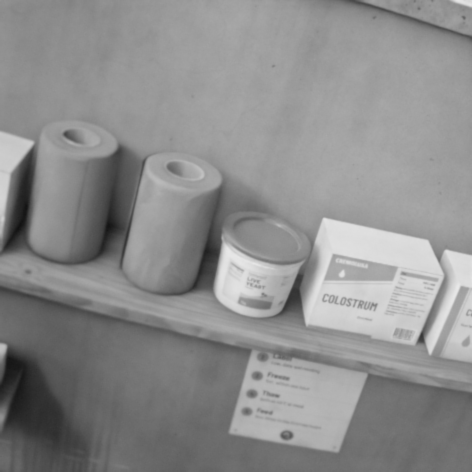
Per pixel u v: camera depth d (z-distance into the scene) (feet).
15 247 4.211
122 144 4.617
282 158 4.813
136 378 5.249
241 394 5.412
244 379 5.367
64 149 4.031
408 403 5.670
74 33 4.321
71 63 4.383
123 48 4.404
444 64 4.749
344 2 4.515
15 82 4.363
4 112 4.417
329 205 4.979
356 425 5.678
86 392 5.235
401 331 4.768
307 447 5.693
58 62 4.367
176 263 4.309
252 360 5.317
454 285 4.705
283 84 4.641
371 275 4.565
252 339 4.340
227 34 4.476
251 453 5.642
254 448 5.627
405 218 5.095
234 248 4.380
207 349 5.243
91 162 4.081
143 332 5.120
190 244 4.307
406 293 4.666
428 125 4.880
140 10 4.340
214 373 5.324
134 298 4.247
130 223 4.434
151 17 4.366
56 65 4.371
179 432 5.477
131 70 4.460
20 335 4.989
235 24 4.462
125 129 4.586
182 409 5.402
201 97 4.590
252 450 5.632
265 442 5.620
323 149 4.833
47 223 4.155
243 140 4.731
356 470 5.851
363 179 4.948
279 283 4.464
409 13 4.532
